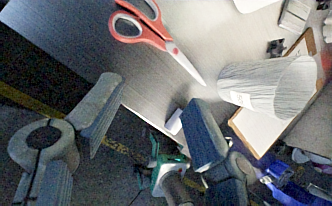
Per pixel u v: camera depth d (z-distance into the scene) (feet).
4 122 2.835
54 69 2.883
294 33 0.989
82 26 0.543
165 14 0.641
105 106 0.176
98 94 0.183
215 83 0.861
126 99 0.689
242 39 0.839
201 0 0.682
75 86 3.107
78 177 3.742
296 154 1.493
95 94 0.183
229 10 0.753
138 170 4.106
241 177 0.173
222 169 0.193
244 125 1.060
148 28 0.603
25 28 0.488
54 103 3.055
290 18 0.895
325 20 1.039
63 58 0.551
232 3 0.747
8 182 3.172
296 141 1.278
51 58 2.814
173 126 0.738
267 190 1.561
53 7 0.498
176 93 0.781
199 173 5.507
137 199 4.724
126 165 4.180
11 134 2.935
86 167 3.743
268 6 0.839
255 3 0.648
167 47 0.662
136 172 3.983
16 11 0.468
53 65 2.858
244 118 1.036
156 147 3.313
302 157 1.542
